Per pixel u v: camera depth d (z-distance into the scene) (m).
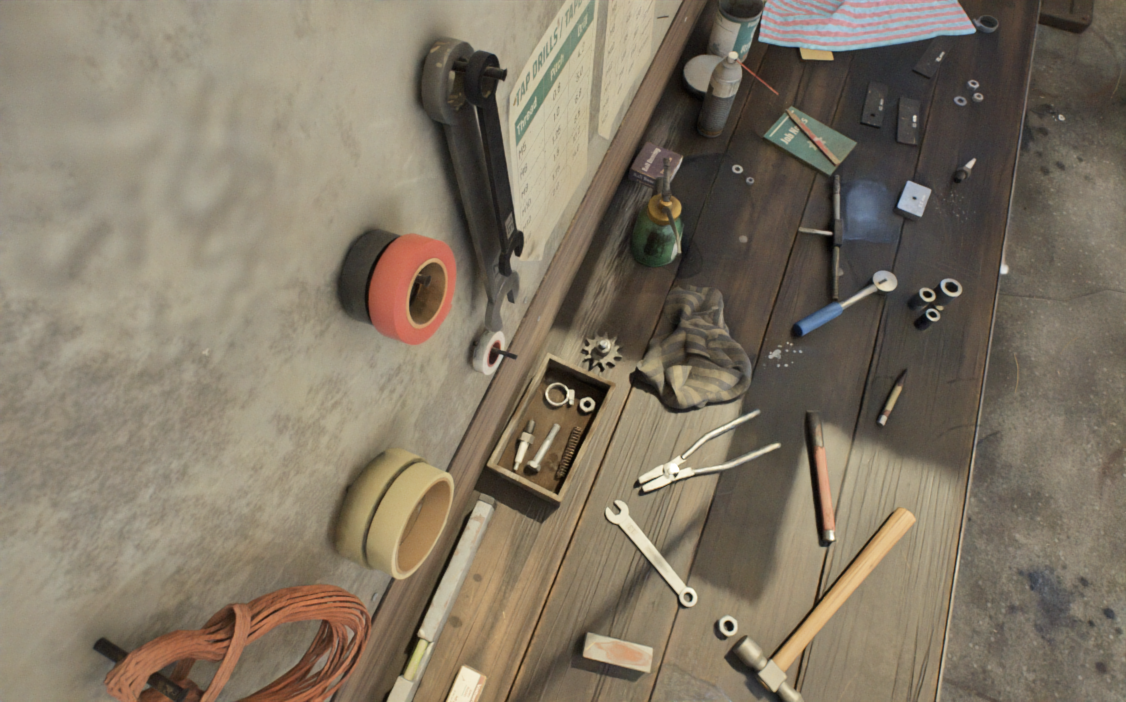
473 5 0.367
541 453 0.898
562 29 0.530
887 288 1.005
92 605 0.252
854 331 1.004
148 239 0.212
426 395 0.552
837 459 0.916
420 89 0.346
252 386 0.300
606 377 0.971
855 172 1.139
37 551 0.217
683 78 1.208
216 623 0.305
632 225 1.090
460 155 0.384
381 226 0.362
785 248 1.070
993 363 1.933
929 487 0.898
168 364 0.242
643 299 1.029
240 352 0.282
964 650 1.598
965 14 1.309
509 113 0.488
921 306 1.002
